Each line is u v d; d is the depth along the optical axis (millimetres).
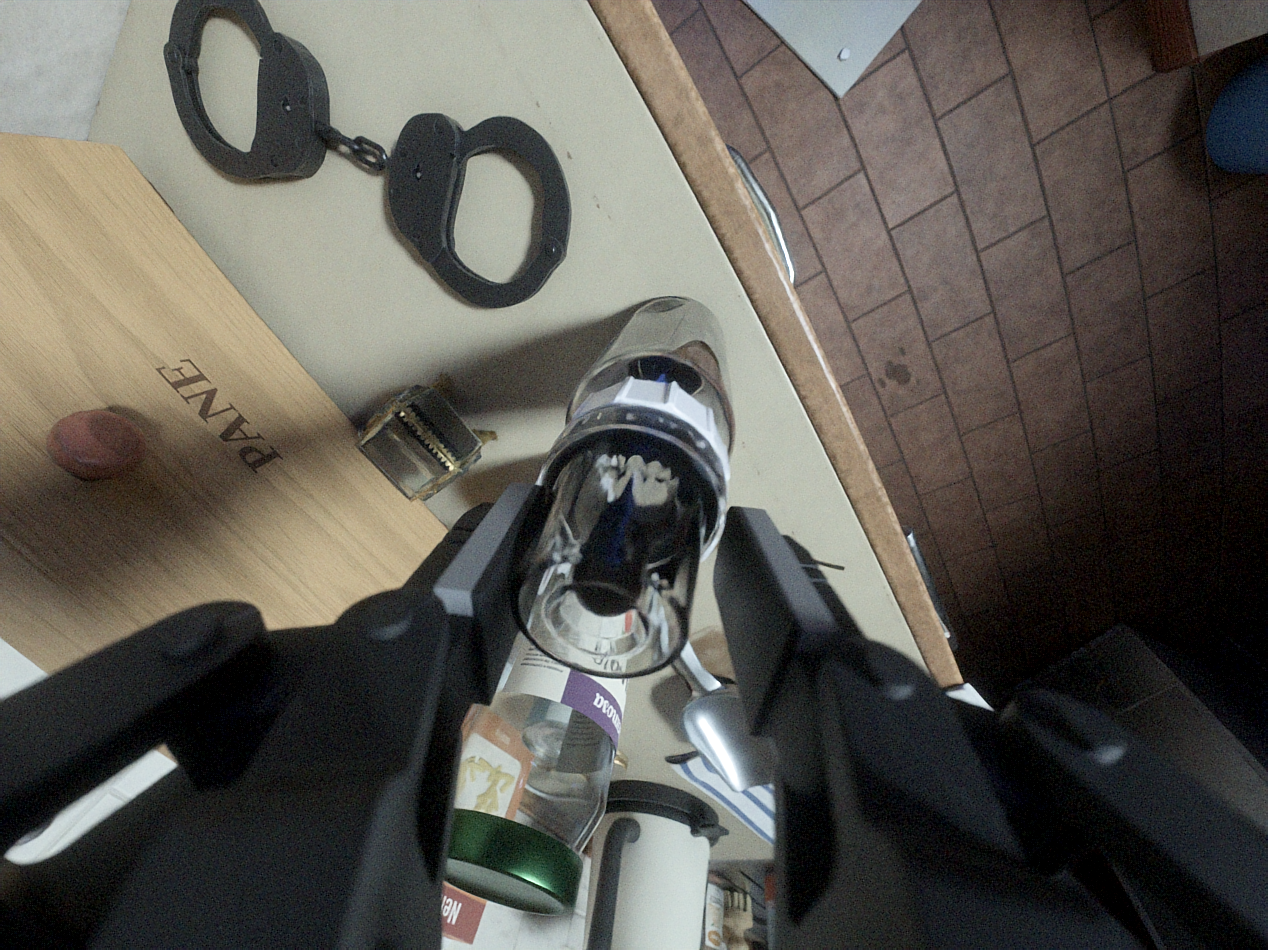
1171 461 975
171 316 201
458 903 345
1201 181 707
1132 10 617
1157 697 1059
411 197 196
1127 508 1060
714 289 204
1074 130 720
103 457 139
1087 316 867
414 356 256
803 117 804
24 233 158
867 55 727
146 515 164
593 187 192
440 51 175
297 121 187
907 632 293
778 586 56
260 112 188
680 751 440
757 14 735
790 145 832
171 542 168
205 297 219
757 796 450
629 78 169
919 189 824
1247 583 1090
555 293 220
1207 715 941
